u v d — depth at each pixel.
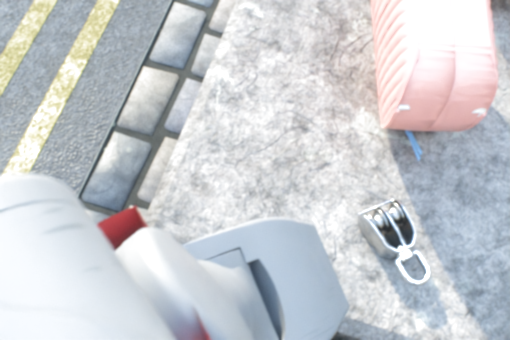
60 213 0.180
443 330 0.657
